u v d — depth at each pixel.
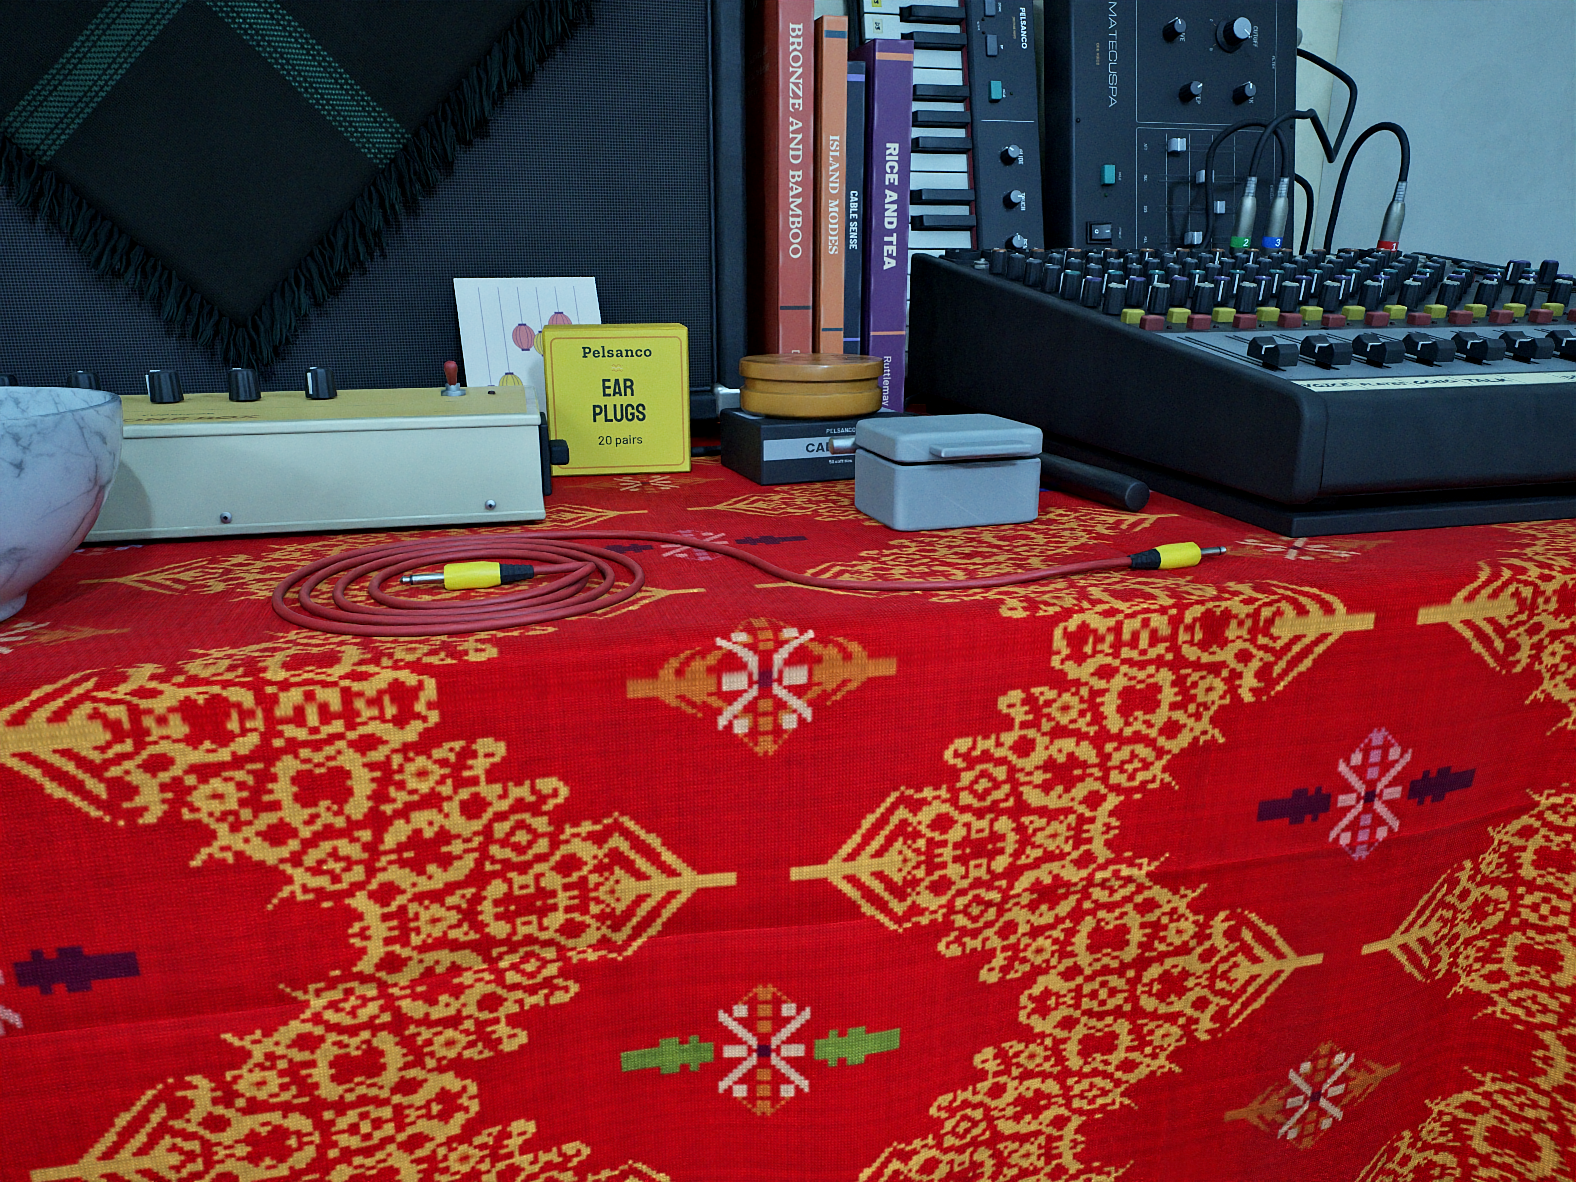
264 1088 0.332
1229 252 0.822
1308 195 0.945
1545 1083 0.470
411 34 0.587
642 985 0.362
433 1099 0.349
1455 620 0.397
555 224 0.641
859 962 0.370
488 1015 0.348
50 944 0.307
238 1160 0.336
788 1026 0.373
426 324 0.639
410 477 0.457
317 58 0.580
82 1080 0.320
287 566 0.414
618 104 0.633
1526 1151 0.479
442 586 0.389
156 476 0.436
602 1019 0.362
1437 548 0.431
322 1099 0.337
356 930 0.327
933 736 0.357
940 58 0.875
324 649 0.321
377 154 0.598
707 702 0.335
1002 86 0.880
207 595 0.379
